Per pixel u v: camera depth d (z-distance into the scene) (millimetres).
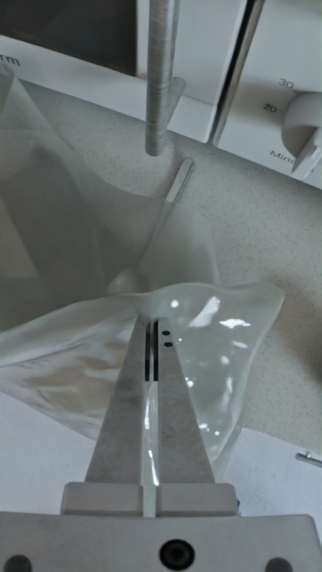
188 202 332
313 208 336
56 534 103
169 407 161
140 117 323
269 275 324
